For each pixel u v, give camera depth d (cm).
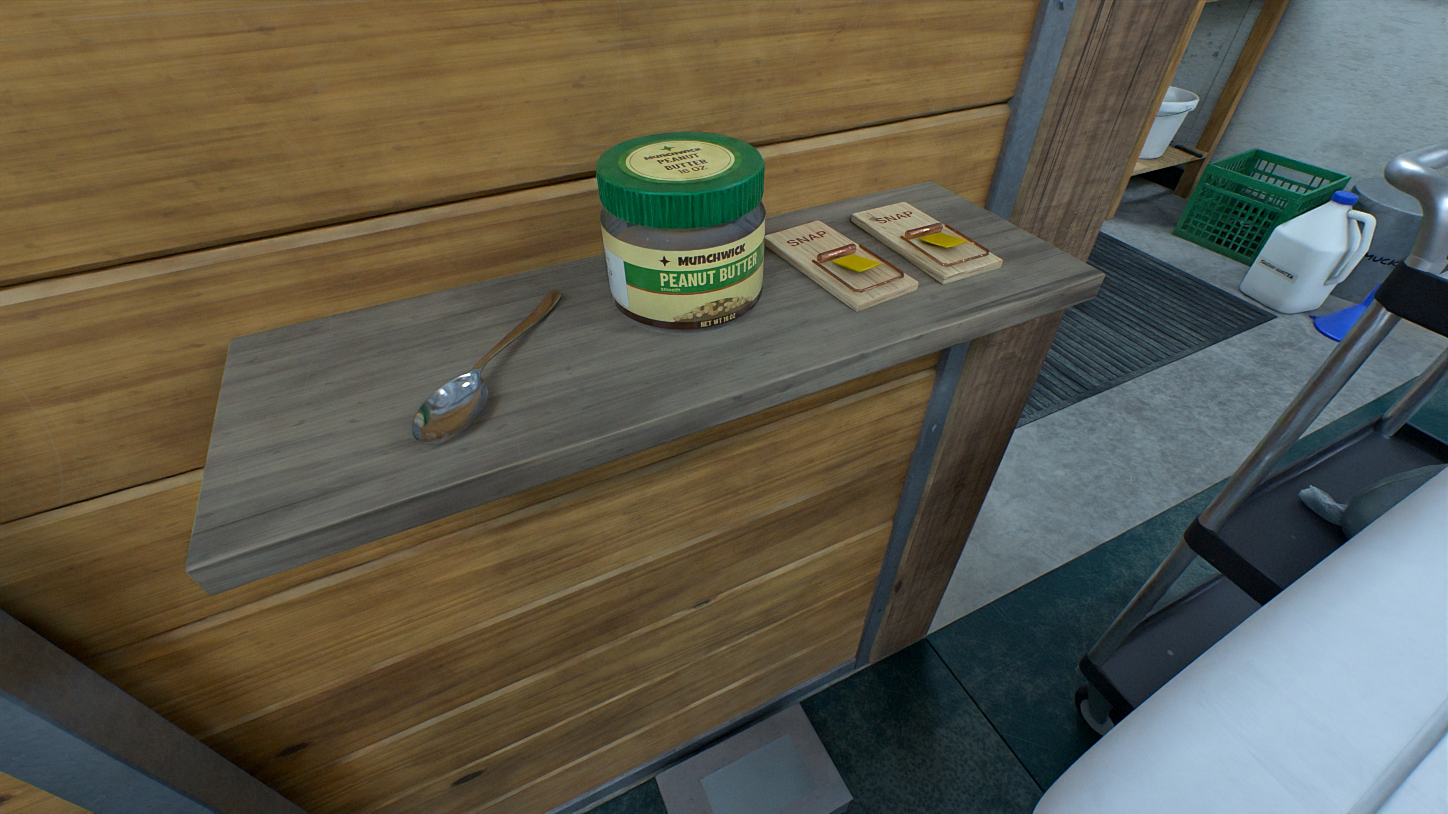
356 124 31.3
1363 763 6.3
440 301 37.2
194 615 44.8
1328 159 224.8
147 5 25.5
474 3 30.4
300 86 29.4
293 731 57.4
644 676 81.1
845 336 34.1
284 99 29.4
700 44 36.3
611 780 97.4
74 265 29.7
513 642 64.1
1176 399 170.1
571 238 40.0
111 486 36.6
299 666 52.5
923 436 73.7
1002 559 132.1
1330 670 6.6
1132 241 239.4
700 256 30.9
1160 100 222.4
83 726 38.1
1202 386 174.2
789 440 63.6
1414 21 195.2
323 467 27.1
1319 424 162.2
